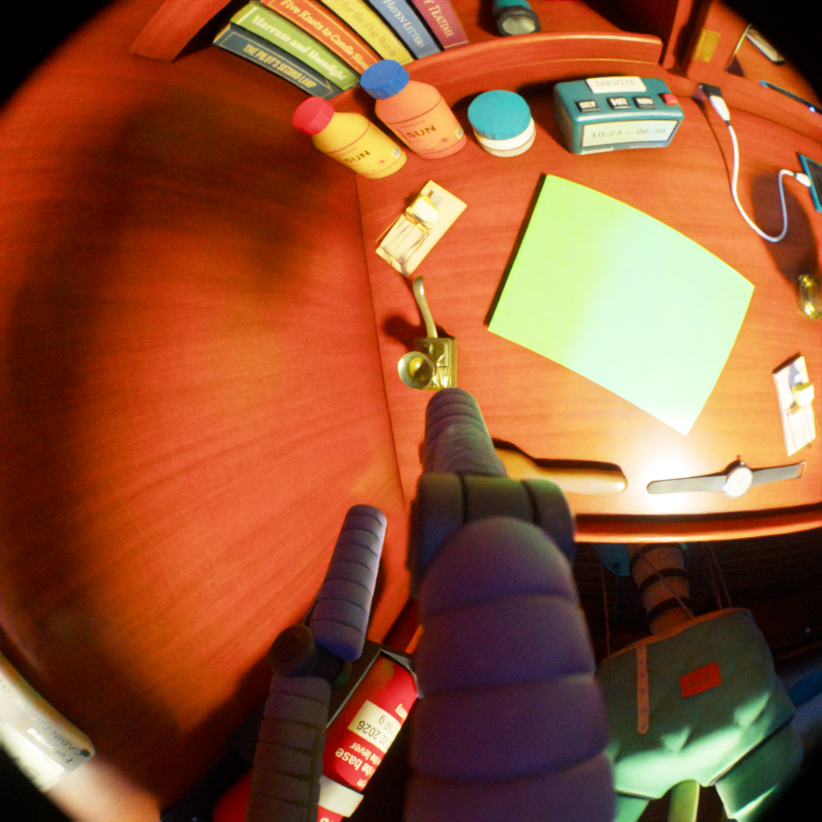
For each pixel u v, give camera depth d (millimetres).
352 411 309
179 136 104
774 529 176
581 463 292
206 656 140
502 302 267
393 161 247
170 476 142
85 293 87
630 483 273
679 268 184
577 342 250
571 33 83
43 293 64
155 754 71
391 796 703
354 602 65
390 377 355
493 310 283
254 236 186
